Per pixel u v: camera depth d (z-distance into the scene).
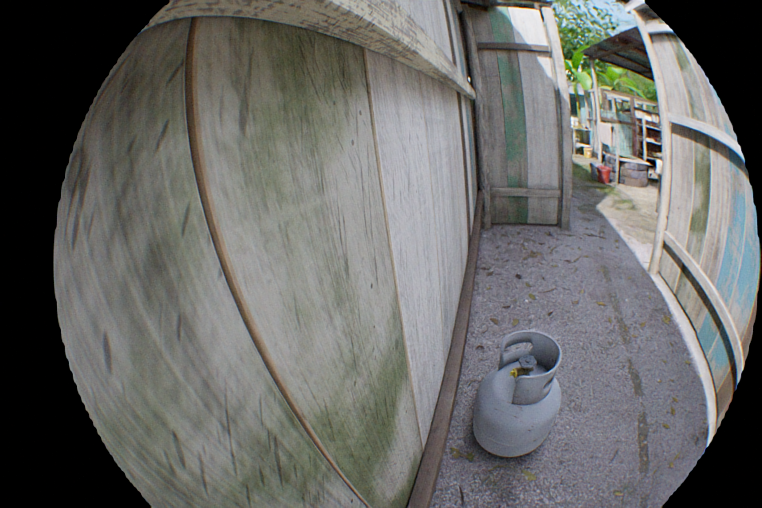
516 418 0.839
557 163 2.613
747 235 0.522
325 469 0.255
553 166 2.639
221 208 0.154
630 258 2.144
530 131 2.545
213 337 0.148
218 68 0.126
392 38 0.284
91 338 0.060
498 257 2.443
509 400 0.868
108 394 0.062
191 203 0.131
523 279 2.120
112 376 0.070
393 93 0.436
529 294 1.944
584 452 0.886
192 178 0.129
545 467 0.887
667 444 0.680
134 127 0.080
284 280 0.218
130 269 0.092
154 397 0.096
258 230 0.189
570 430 1.011
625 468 0.714
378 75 0.371
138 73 0.066
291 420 0.215
